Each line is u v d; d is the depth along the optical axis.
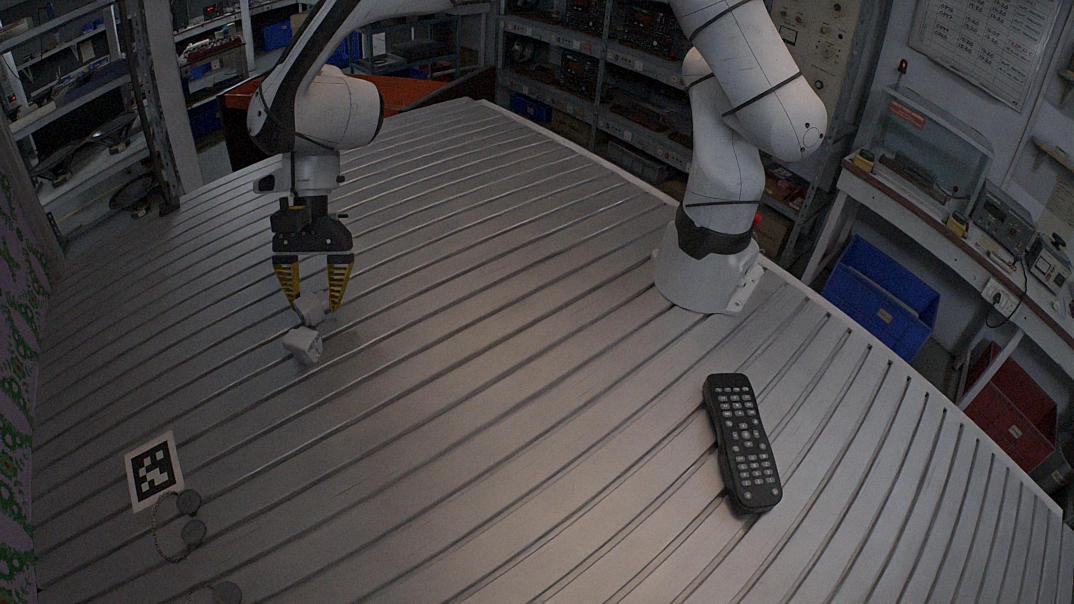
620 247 0.848
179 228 0.817
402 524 0.467
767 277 0.811
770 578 0.425
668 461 0.540
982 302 1.723
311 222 0.615
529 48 3.227
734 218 0.628
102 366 0.541
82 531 0.343
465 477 0.511
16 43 0.680
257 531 0.422
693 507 0.496
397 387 0.592
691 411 0.595
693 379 0.634
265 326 0.644
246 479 0.472
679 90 2.725
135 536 0.368
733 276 0.689
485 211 0.892
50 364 0.515
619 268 0.795
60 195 1.132
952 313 1.909
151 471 0.437
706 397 0.594
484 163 1.032
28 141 3.676
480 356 0.640
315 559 0.413
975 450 0.537
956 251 1.286
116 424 0.475
